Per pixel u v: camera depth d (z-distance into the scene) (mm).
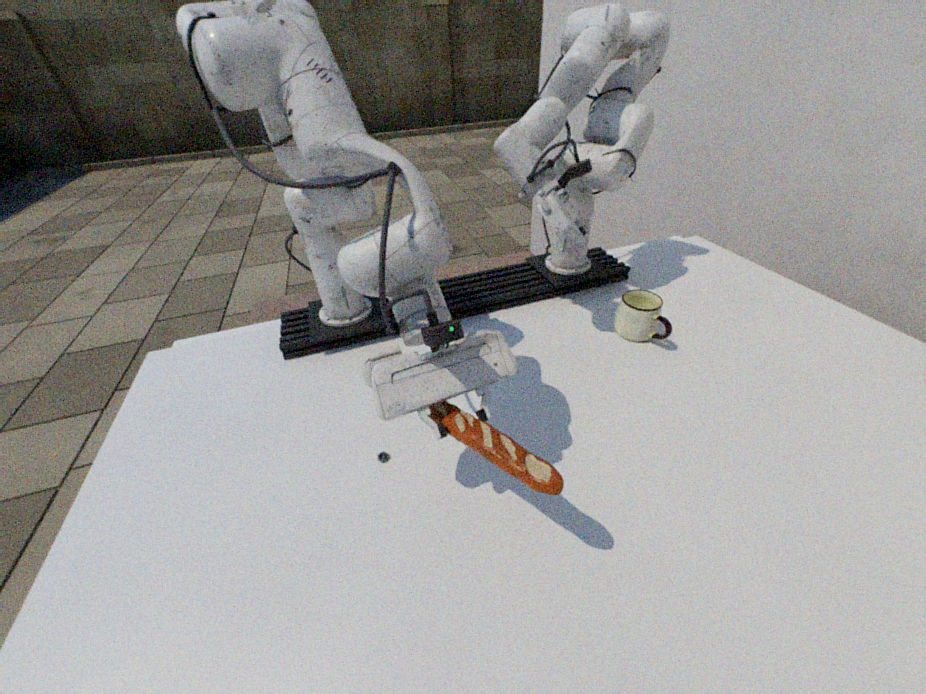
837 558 514
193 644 470
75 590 524
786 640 449
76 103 6159
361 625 478
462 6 6951
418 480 633
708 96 1438
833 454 637
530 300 1033
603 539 547
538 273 1090
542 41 2389
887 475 604
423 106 7665
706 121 1468
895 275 1044
